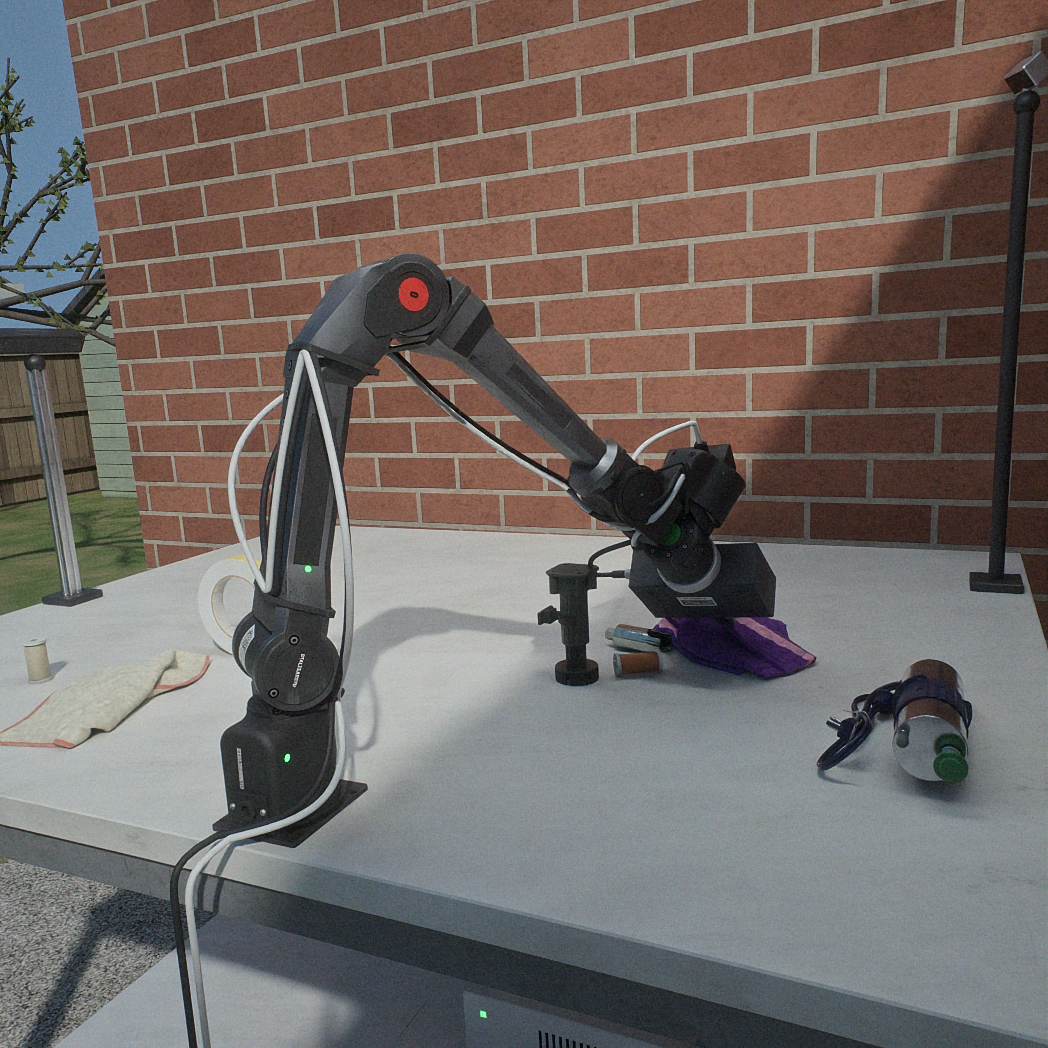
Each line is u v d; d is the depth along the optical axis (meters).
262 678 0.655
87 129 2.149
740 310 1.583
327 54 1.834
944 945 0.524
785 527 1.625
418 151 1.789
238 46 1.921
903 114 1.419
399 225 1.841
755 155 1.522
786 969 0.510
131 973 1.973
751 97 1.507
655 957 0.537
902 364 1.489
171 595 1.407
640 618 1.160
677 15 1.532
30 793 0.774
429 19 1.725
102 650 1.152
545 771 0.758
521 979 0.595
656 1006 0.556
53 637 1.221
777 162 1.510
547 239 1.710
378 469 1.986
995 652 0.977
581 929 0.555
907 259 1.455
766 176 1.521
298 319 1.998
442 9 1.709
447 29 1.713
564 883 0.600
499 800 0.714
